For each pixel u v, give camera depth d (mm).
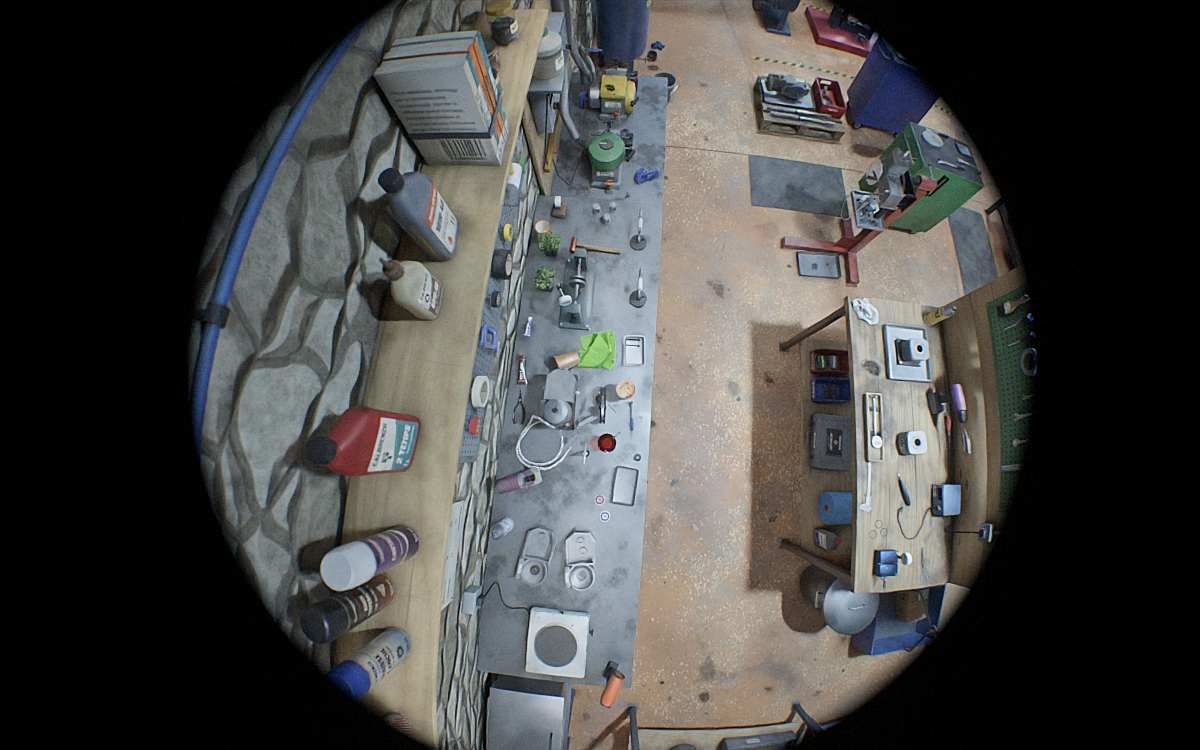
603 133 1997
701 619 2332
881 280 2882
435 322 764
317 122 513
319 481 611
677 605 2354
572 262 1897
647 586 2383
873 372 1790
